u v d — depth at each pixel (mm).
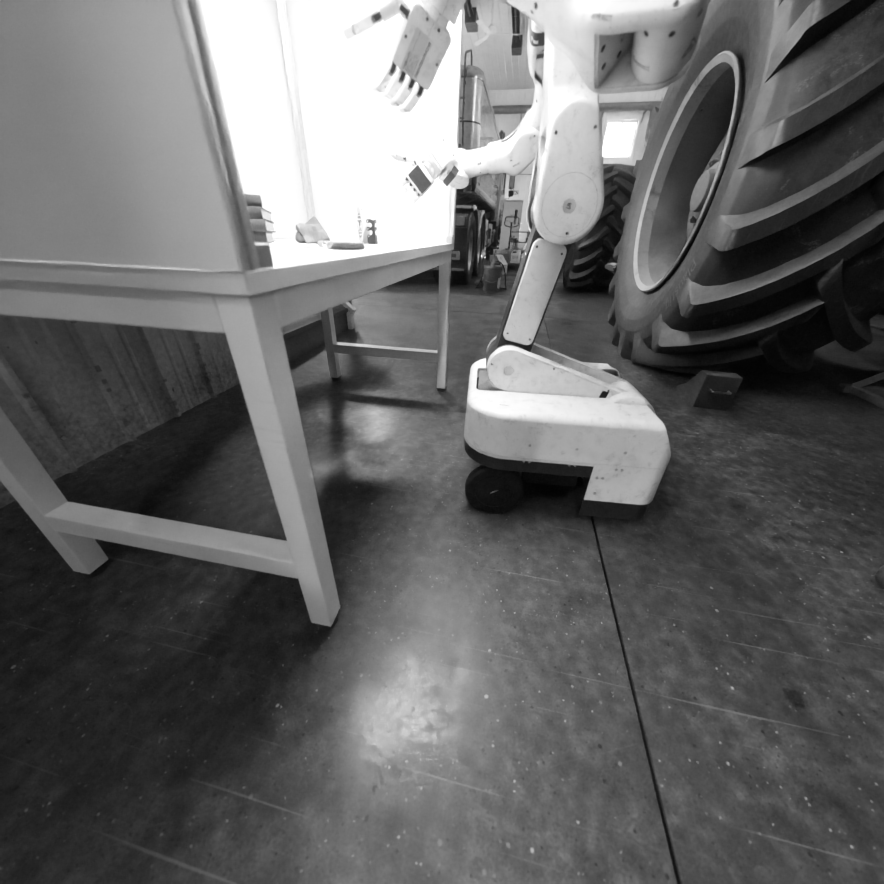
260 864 498
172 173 346
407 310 3989
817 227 1322
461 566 952
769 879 499
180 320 448
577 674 725
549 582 915
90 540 867
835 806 565
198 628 786
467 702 676
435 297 4831
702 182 2027
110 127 335
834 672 742
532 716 660
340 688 691
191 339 1670
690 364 2022
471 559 973
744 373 2139
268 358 461
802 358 1890
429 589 888
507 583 909
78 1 291
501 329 1036
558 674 724
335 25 1343
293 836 522
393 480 1271
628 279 2675
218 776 576
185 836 519
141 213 372
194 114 317
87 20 297
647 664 746
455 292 5284
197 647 751
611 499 1028
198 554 728
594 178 766
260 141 1333
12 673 698
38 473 752
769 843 529
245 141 1263
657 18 438
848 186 1195
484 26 8163
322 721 644
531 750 616
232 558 711
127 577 894
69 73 319
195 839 516
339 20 1334
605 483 1002
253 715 649
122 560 938
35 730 621
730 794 574
